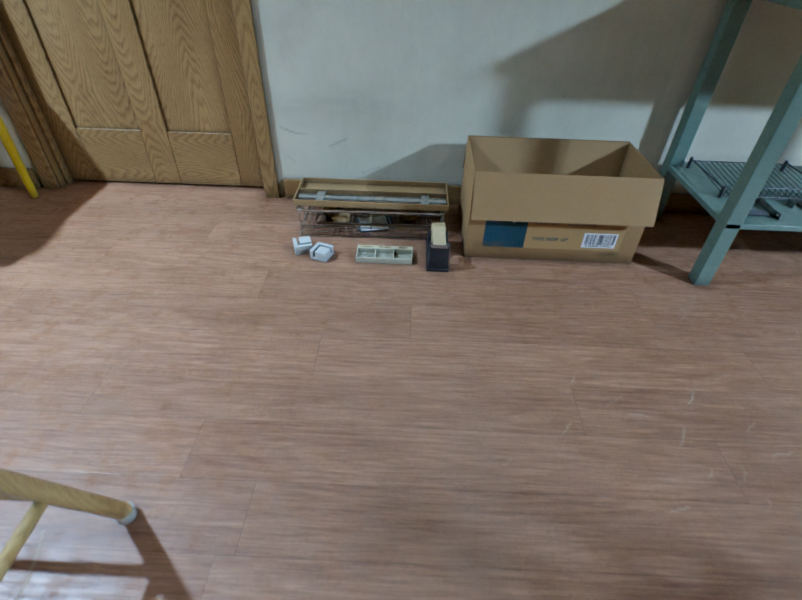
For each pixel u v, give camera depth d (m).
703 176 1.713
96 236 1.738
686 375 1.278
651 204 1.508
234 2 1.557
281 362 1.277
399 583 0.863
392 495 0.993
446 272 1.618
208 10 1.644
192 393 1.188
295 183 1.965
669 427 1.145
